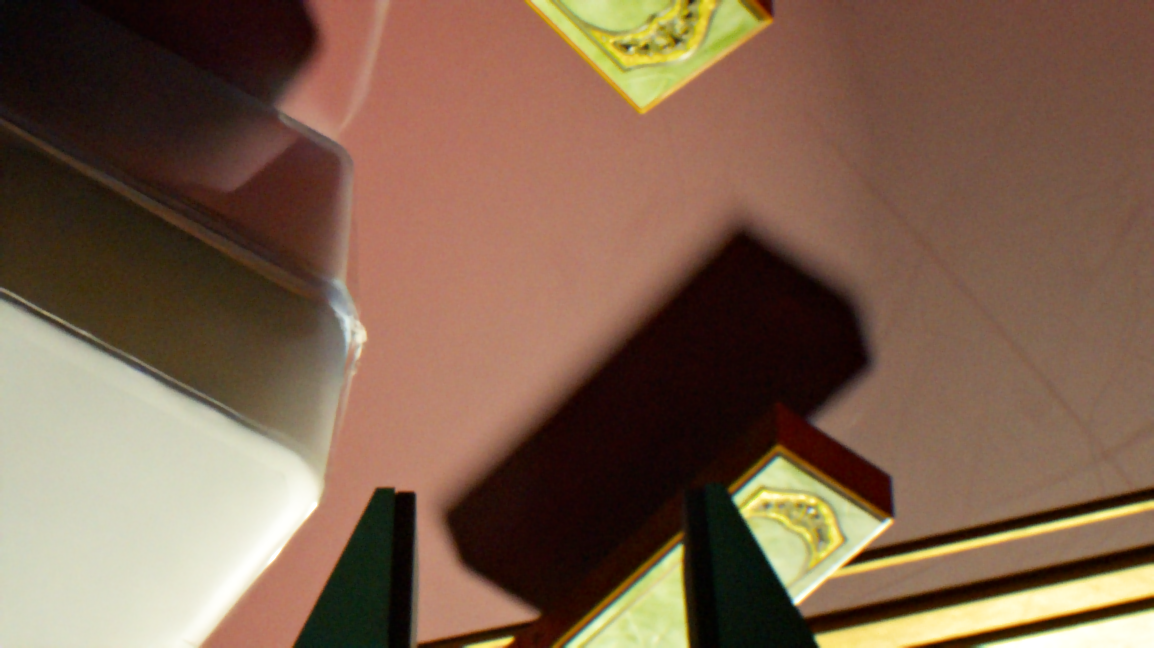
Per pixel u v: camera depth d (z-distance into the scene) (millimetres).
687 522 271
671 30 420
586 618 491
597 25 421
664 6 418
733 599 258
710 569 264
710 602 260
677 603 484
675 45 421
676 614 486
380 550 270
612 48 423
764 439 467
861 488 467
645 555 482
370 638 258
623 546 492
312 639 259
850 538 470
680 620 486
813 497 466
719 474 474
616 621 489
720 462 476
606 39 422
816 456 466
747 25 417
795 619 255
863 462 473
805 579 477
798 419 470
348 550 271
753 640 252
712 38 419
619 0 418
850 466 470
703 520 271
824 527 470
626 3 418
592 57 425
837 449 471
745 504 469
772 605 257
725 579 261
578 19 421
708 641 255
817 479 464
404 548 271
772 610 256
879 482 472
